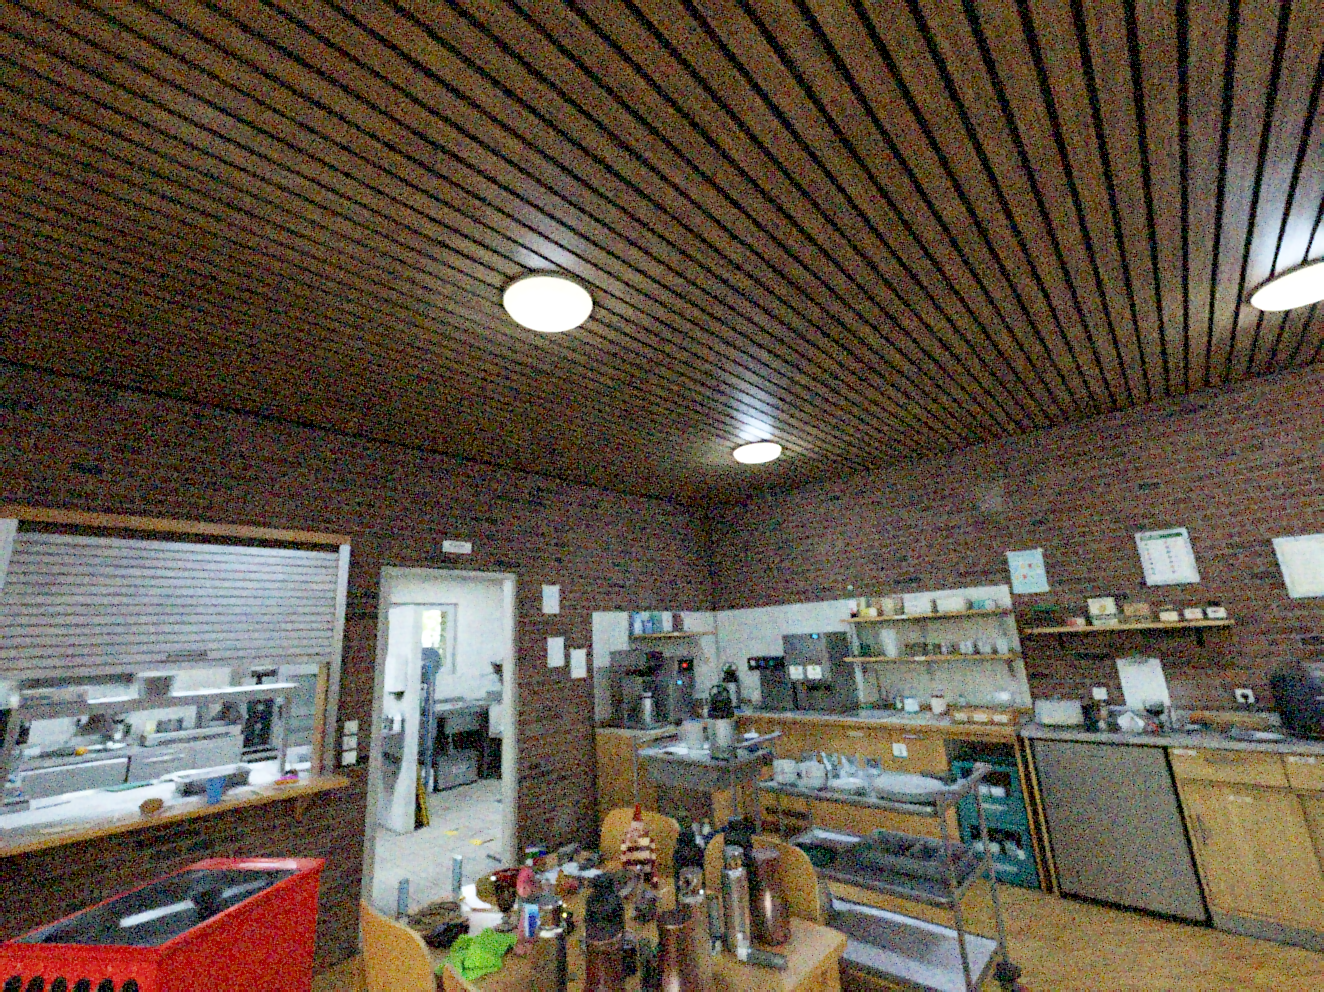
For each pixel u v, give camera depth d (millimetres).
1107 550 3784
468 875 4005
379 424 3412
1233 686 3302
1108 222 2012
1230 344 3061
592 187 1769
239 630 2916
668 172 1691
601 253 2025
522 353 2695
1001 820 3480
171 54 1295
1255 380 3422
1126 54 1412
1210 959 2567
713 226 1923
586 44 1317
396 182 1672
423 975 1364
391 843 4779
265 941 1765
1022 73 1446
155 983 1441
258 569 3030
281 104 1418
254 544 3065
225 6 1200
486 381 2946
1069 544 3930
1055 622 3921
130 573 2657
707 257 2078
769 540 5578
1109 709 3446
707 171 1695
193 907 1691
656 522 5526
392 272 2085
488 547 4112
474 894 1919
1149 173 1818
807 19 1306
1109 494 3818
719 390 3205
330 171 1621
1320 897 2577
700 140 1588
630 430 3736
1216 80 1495
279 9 1225
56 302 2130
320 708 3181
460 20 1252
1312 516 3190
